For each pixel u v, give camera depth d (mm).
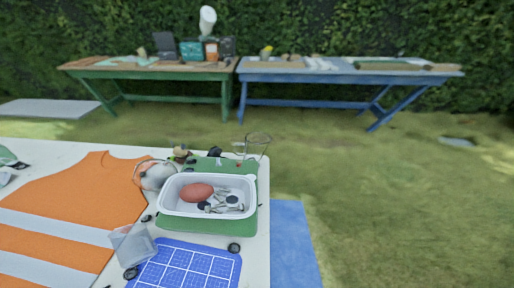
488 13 1224
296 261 917
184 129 1911
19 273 306
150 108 2326
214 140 1745
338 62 1418
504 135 1669
